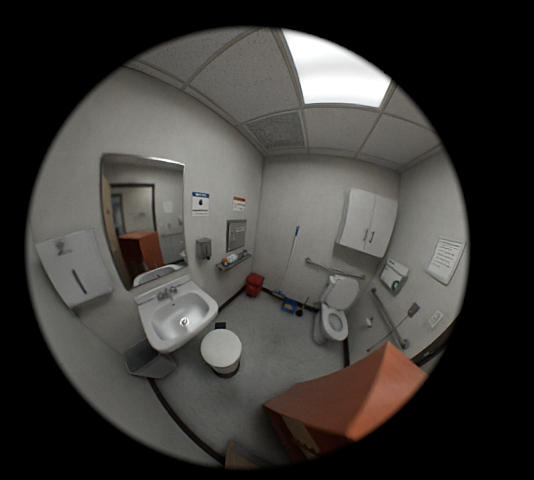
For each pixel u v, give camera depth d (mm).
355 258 965
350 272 1031
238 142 814
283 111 415
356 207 714
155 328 397
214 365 414
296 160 1070
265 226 1623
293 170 1143
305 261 1394
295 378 559
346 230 839
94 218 197
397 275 415
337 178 866
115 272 335
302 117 427
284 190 1303
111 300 302
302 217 1274
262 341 1026
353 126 280
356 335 673
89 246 166
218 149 683
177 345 344
